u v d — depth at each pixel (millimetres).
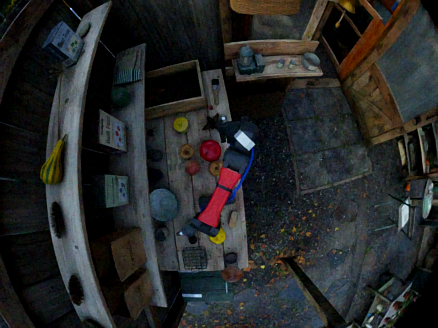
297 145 1695
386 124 1029
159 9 651
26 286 180
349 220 1381
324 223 1466
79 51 408
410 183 1113
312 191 1569
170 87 1040
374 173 1394
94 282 276
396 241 999
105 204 477
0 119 234
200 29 821
